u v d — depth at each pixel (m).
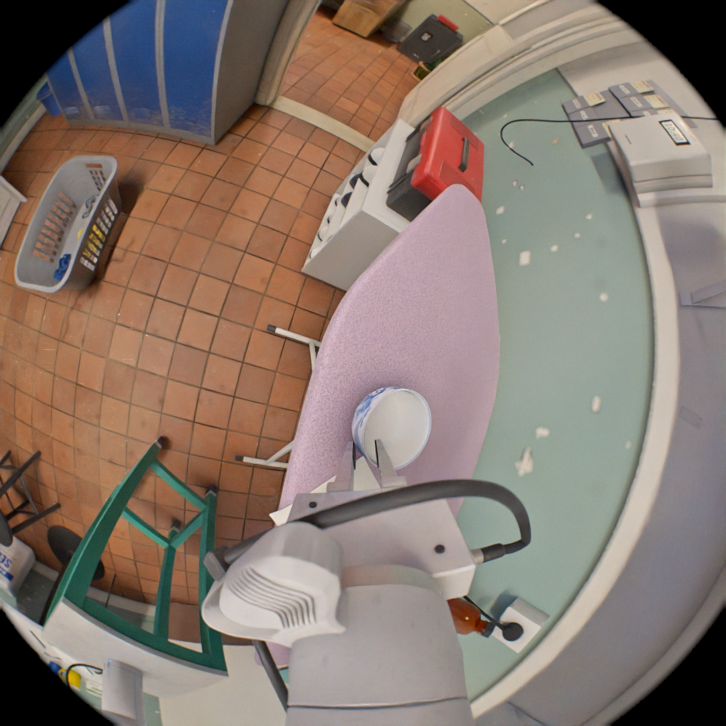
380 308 0.310
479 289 0.407
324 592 0.051
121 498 0.401
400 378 0.334
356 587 0.075
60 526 0.470
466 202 0.383
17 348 0.384
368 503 0.072
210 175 0.820
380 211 0.586
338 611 0.061
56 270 0.469
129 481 0.479
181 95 0.423
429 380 0.361
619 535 0.189
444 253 0.359
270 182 0.968
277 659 0.264
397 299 0.321
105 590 0.548
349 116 1.102
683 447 0.142
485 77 0.517
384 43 1.107
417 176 0.458
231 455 1.011
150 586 0.736
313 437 0.281
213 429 0.967
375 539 0.124
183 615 0.734
